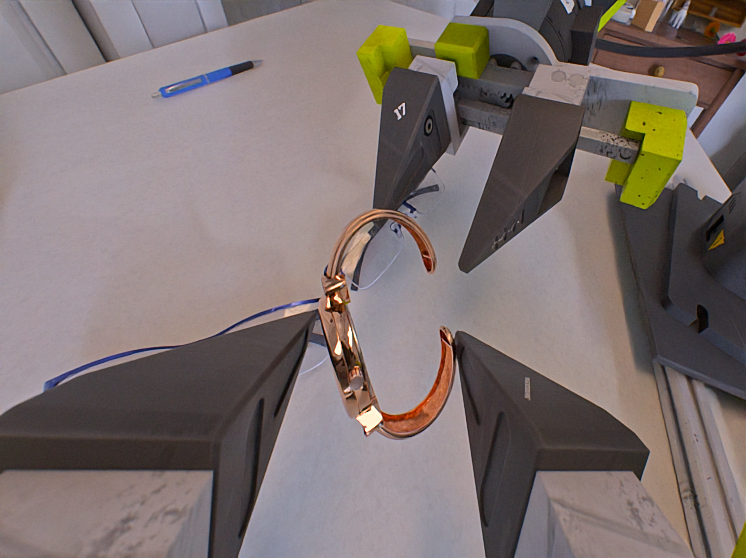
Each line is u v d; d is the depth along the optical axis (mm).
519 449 57
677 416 184
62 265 191
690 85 109
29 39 451
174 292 191
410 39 164
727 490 152
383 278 224
